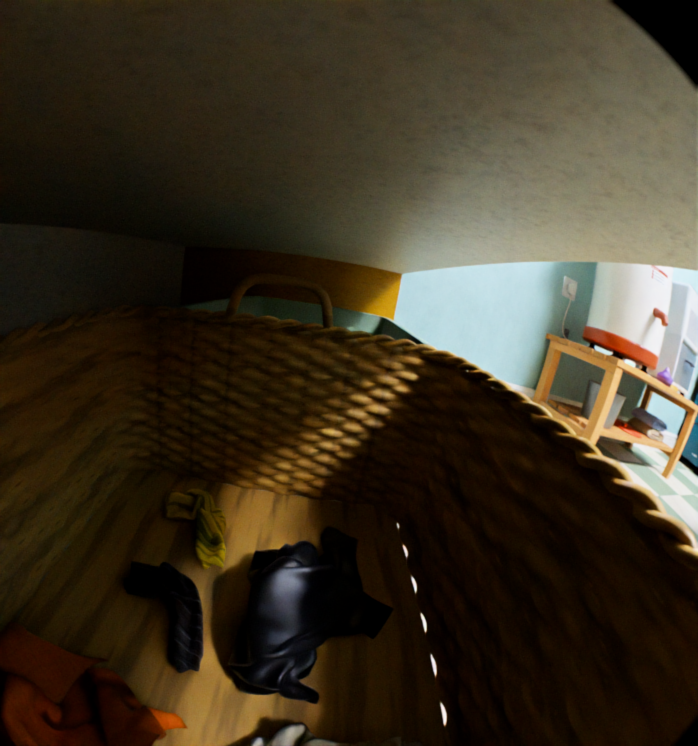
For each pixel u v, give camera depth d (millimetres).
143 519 267
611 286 623
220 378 307
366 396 309
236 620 192
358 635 191
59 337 196
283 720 122
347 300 749
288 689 134
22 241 244
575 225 100
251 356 298
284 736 101
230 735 107
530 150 62
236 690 138
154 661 143
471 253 267
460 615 159
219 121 91
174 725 103
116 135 90
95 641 140
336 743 98
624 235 76
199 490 287
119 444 304
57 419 203
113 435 295
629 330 584
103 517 254
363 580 244
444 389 273
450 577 192
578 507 102
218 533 257
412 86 54
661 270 439
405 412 311
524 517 137
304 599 186
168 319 286
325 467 337
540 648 87
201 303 432
